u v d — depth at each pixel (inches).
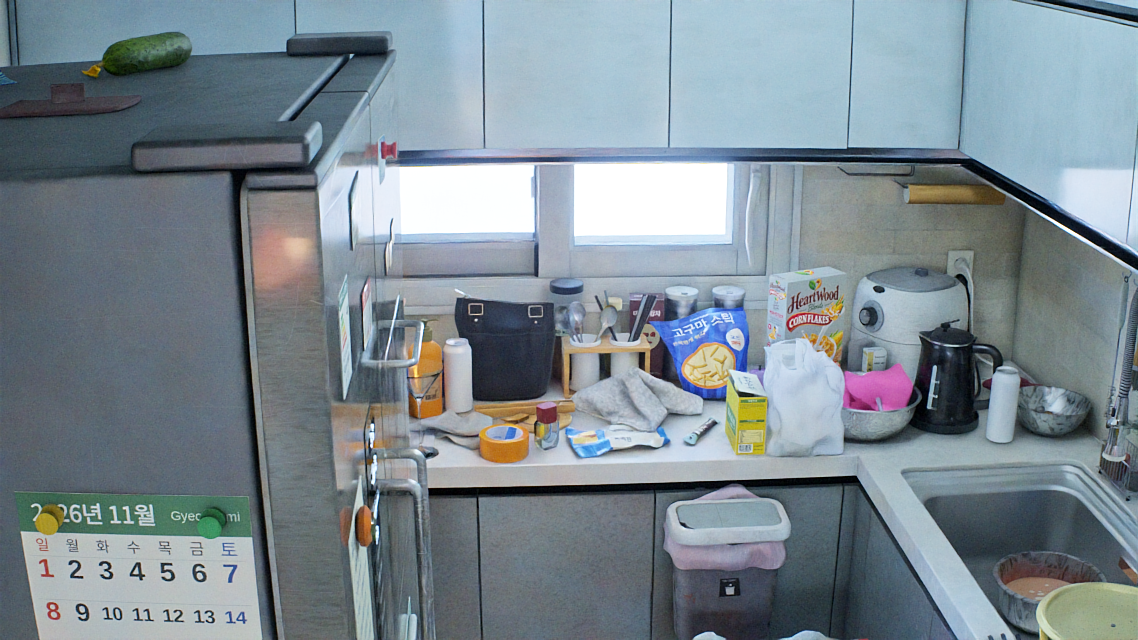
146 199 38.40
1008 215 132.79
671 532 109.20
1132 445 109.13
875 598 109.51
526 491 114.86
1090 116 88.70
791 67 113.10
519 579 115.71
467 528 113.75
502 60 111.06
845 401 116.47
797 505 115.53
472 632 117.08
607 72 112.08
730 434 115.90
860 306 126.61
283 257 39.32
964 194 120.07
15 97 56.77
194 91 56.15
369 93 55.82
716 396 125.25
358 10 108.71
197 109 50.79
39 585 42.15
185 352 40.00
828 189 130.49
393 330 68.48
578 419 121.34
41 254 38.63
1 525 41.37
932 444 115.69
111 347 39.76
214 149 38.11
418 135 112.53
